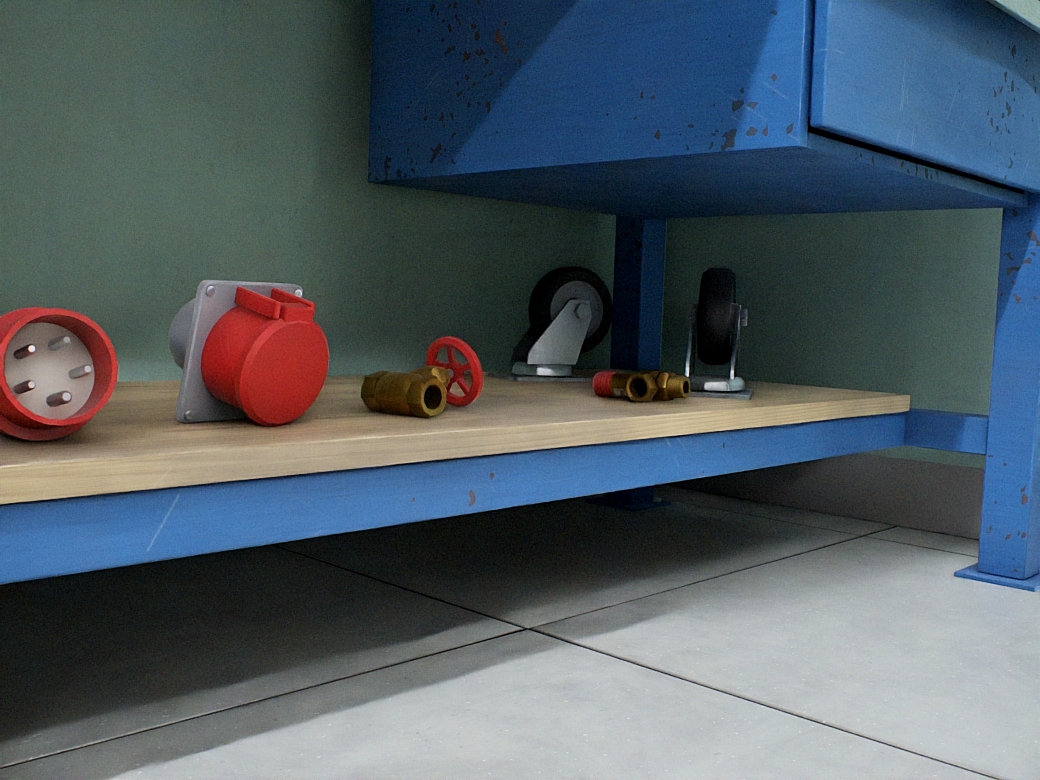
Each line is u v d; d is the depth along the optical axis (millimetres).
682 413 873
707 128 808
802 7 749
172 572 1039
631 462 838
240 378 648
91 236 1013
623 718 711
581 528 1321
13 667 758
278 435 640
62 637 830
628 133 861
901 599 1035
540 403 911
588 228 1521
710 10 802
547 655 836
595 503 1484
